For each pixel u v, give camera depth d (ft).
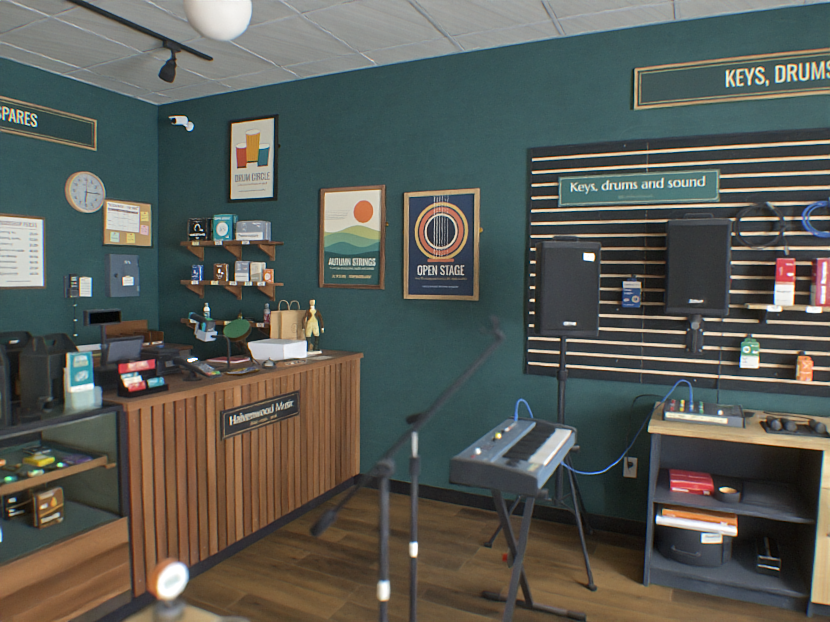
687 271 9.387
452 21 10.575
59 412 8.430
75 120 13.678
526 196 11.605
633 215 10.696
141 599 8.286
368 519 11.662
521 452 7.059
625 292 10.595
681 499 8.985
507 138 11.716
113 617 7.859
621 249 10.859
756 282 9.872
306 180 13.850
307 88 13.731
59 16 10.224
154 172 15.896
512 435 7.688
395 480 13.116
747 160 9.882
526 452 7.033
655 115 10.505
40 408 7.063
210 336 10.671
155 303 16.102
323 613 8.308
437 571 9.590
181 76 13.598
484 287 12.067
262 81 13.991
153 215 15.929
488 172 11.919
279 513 10.861
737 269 9.992
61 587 6.996
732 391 10.161
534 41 11.381
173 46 11.422
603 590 8.985
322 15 10.365
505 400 11.978
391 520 11.629
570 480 9.694
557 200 11.284
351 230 13.336
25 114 12.587
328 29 10.976
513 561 7.668
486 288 12.049
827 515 7.914
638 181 10.606
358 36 11.305
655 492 9.295
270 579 9.234
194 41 11.483
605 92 10.862
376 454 13.352
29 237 12.822
